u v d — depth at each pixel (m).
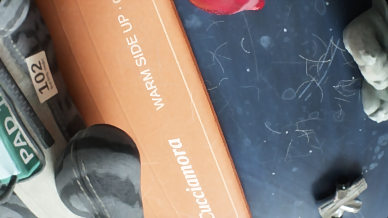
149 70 0.234
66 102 0.212
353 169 0.271
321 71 0.235
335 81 0.237
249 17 0.224
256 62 0.239
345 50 0.224
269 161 0.276
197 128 0.251
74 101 0.253
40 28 0.188
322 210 0.267
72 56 0.235
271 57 0.235
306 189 0.286
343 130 0.255
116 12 0.217
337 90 0.240
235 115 0.260
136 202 0.156
